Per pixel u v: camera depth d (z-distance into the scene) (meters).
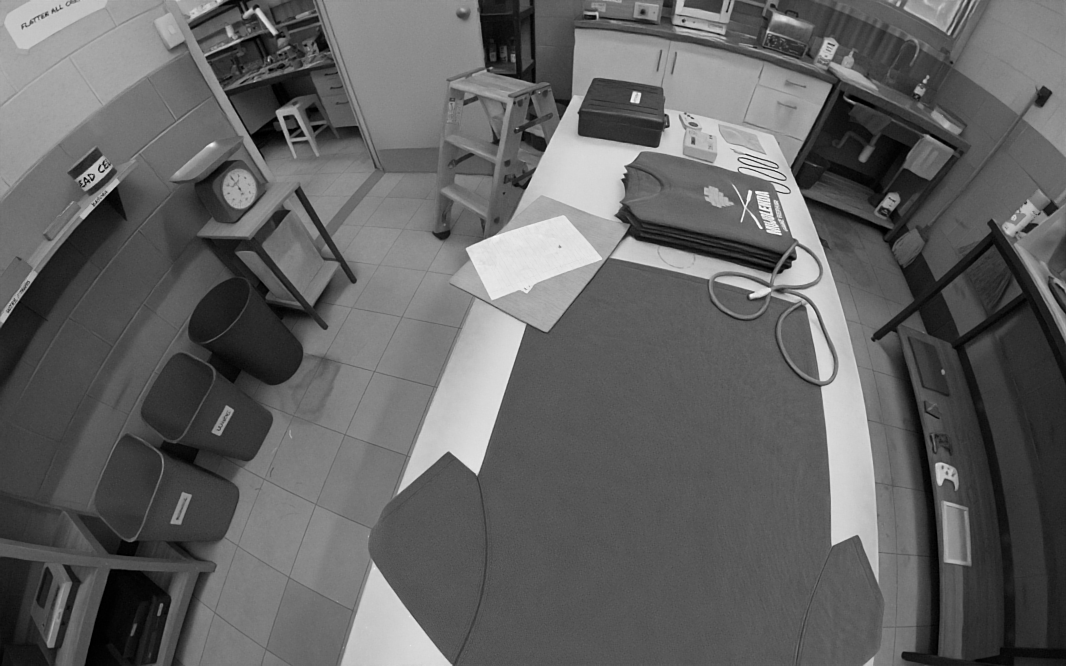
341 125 2.129
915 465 1.101
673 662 0.308
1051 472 0.598
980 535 0.782
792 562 0.346
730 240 0.546
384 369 1.417
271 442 1.271
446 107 1.255
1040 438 0.677
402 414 1.320
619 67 1.547
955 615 0.672
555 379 0.477
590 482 0.410
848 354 0.486
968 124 0.991
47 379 0.591
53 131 0.427
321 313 1.581
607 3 1.329
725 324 0.513
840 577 0.329
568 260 0.574
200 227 1.062
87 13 0.342
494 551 0.376
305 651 0.905
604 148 0.779
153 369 0.991
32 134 0.370
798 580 0.335
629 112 0.733
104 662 0.591
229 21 1.783
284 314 1.595
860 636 0.288
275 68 1.799
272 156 2.560
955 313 1.227
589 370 0.482
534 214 0.646
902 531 0.983
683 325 0.514
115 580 0.813
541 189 0.693
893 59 1.174
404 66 1.473
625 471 0.415
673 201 0.588
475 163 1.994
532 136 2.144
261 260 1.171
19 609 0.413
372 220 1.907
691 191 0.607
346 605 0.990
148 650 0.705
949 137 1.051
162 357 1.024
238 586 0.994
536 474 0.417
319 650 0.910
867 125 1.233
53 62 0.331
